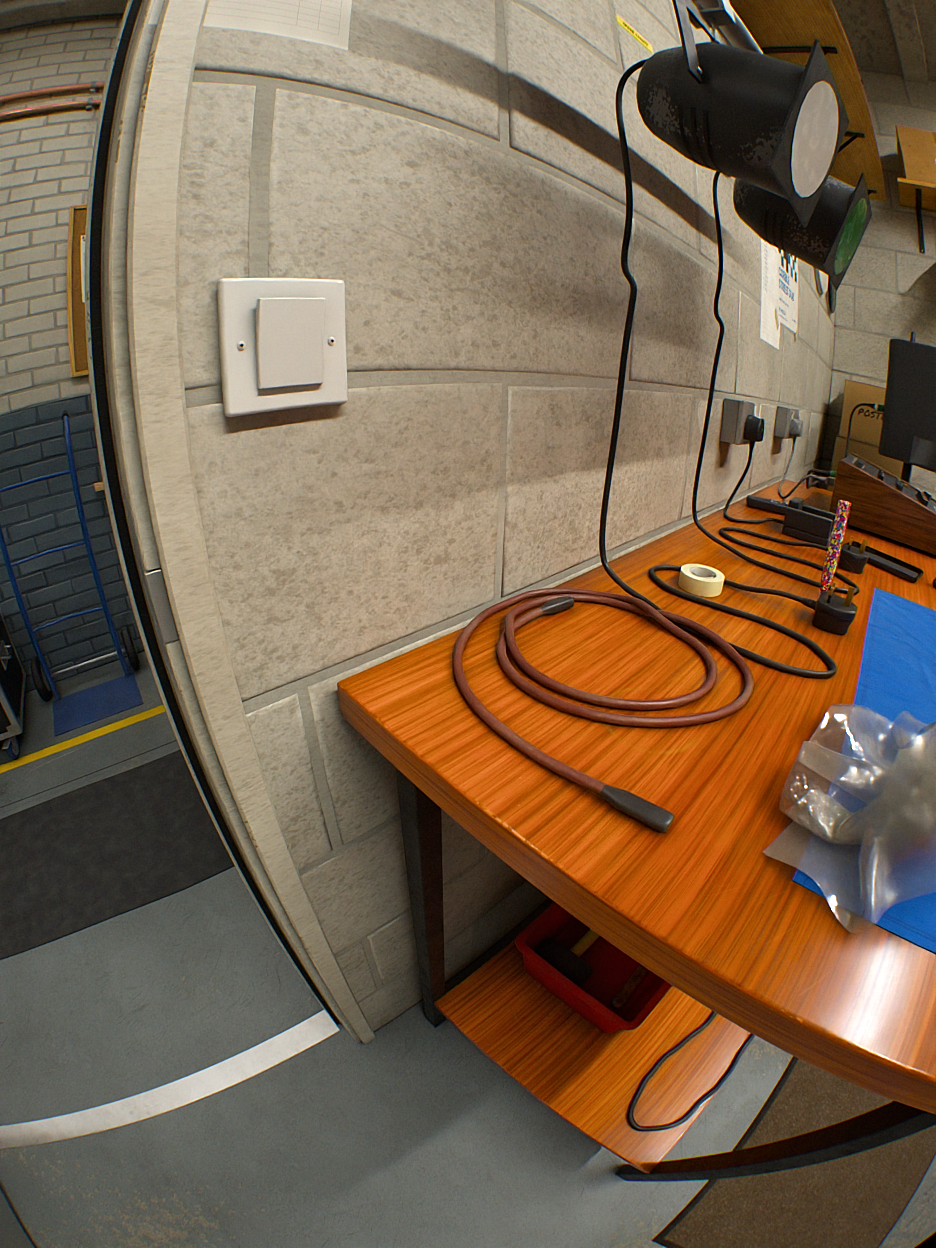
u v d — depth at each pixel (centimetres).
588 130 36.5
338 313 28.4
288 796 40.0
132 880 98.7
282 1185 37.3
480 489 43.7
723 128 22.5
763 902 18.7
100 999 65.9
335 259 27.6
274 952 88.2
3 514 143.3
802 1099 41.7
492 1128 52.7
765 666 38.6
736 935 17.4
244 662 33.4
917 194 91.2
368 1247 26.3
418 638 44.8
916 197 93.9
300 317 26.2
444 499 41.3
